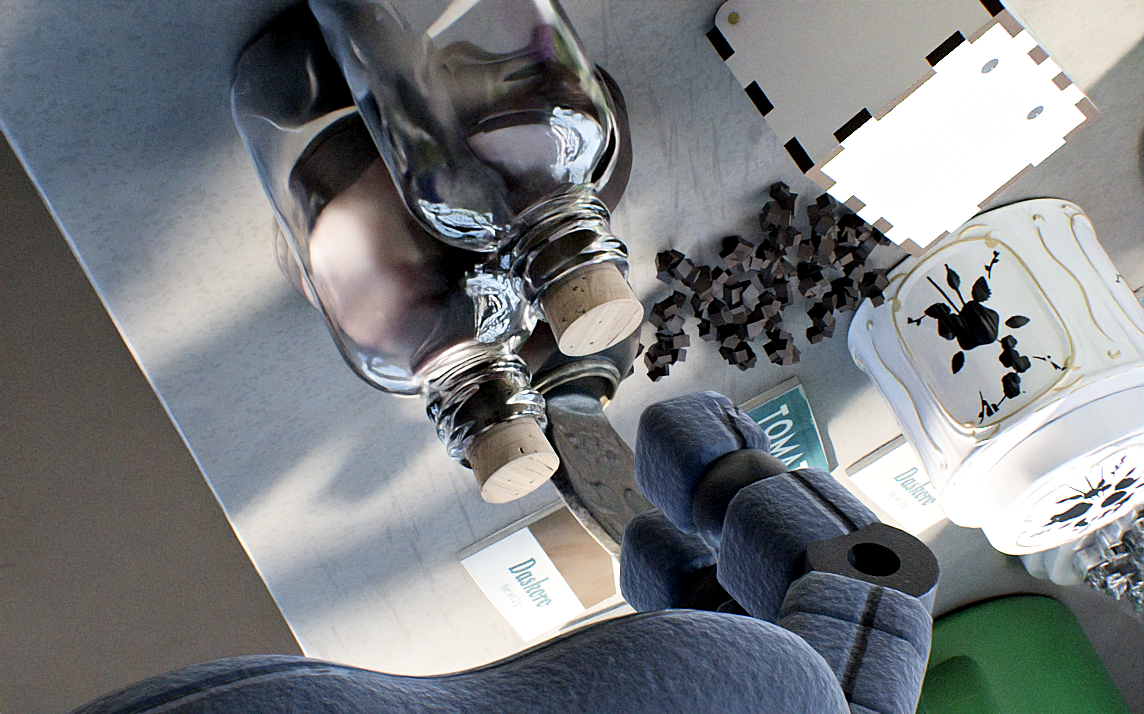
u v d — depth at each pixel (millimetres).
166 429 1313
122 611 1262
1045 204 625
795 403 664
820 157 463
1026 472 597
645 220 545
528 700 213
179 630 1254
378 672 212
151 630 1255
